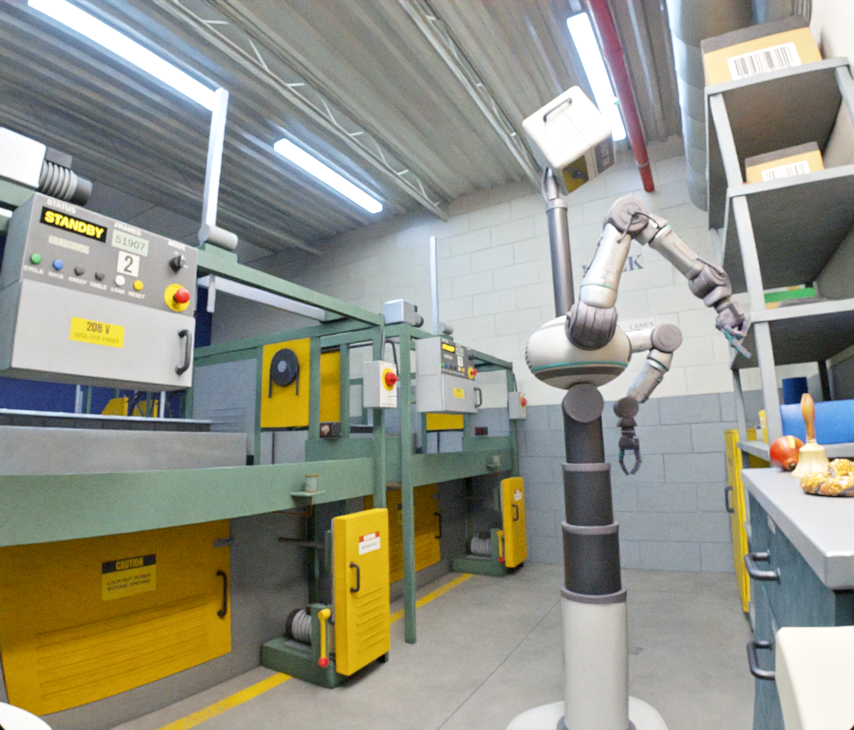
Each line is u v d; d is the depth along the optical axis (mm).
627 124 2831
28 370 891
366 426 4082
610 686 988
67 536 1067
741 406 2213
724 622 2203
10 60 2423
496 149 3744
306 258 5426
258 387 2633
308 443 2375
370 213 4795
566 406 1114
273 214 4708
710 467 3177
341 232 5169
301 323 5319
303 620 1962
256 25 2470
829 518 452
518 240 4143
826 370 2046
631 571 3270
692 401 3296
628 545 3366
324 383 2738
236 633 1900
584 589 1046
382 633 1944
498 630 2349
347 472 2006
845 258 1662
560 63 2879
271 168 3904
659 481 3329
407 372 2438
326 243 5301
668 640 2073
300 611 2019
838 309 1167
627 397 1301
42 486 1036
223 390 2797
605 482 1094
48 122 3111
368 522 1955
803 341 1579
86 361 985
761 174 1397
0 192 976
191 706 1591
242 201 4498
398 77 2990
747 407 3113
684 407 3317
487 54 2793
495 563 3292
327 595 2520
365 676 1884
